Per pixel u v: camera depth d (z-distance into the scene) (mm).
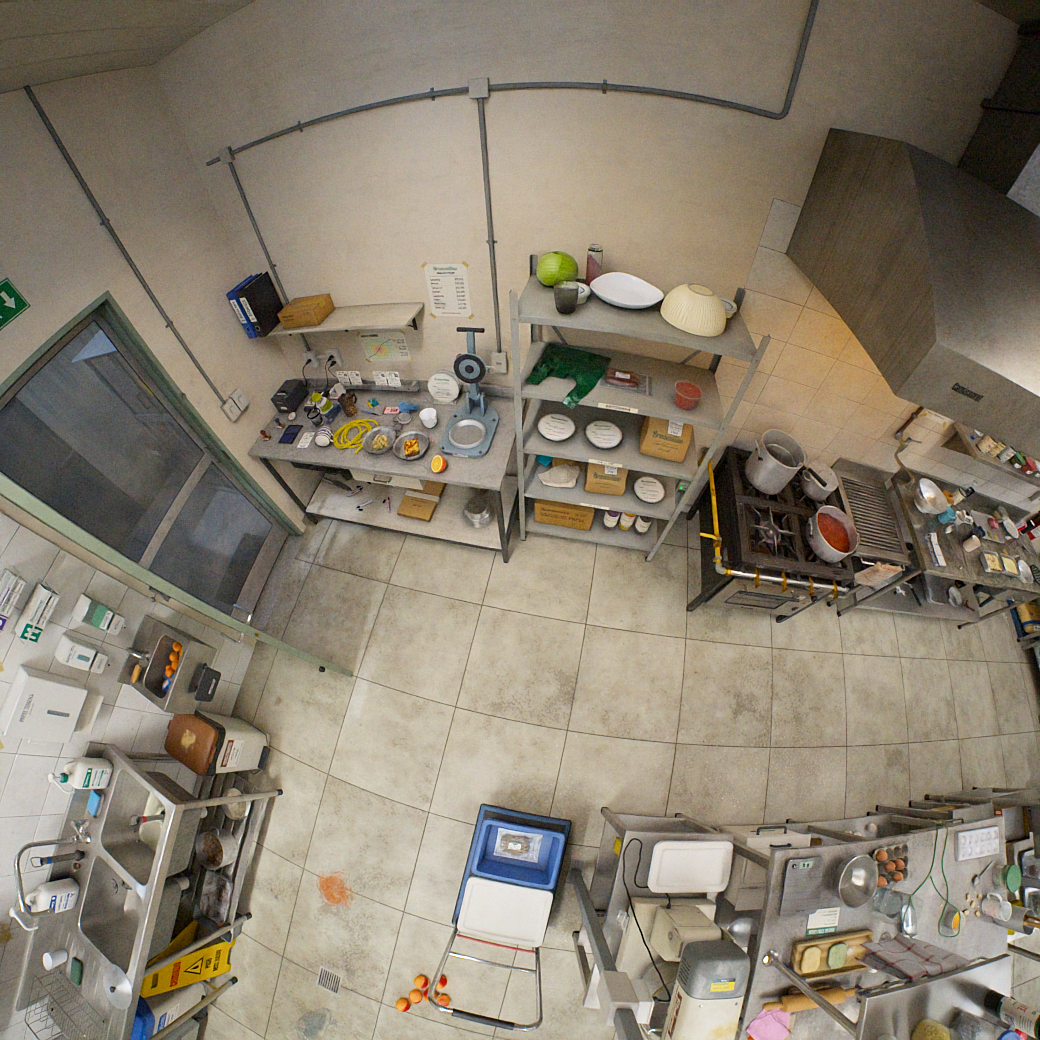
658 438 1631
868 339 646
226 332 1567
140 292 1011
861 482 1773
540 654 2167
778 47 470
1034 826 628
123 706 1158
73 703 843
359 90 792
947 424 1270
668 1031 480
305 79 735
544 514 2338
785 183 816
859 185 558
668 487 2077
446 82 774
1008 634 1763
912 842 725
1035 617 1629
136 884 720
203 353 1462
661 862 1013
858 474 1793
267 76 703
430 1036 935
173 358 1294
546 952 1233
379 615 2320
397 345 1912
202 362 1473
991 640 1777
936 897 573
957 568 1334
